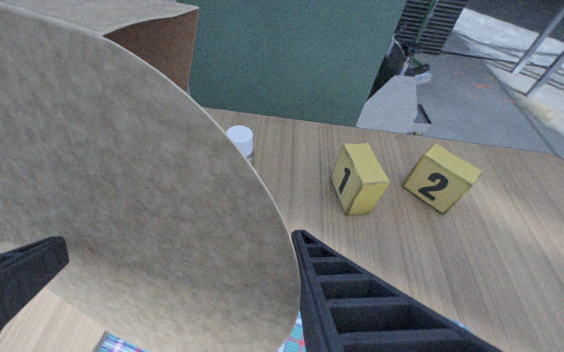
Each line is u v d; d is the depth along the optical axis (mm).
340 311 59
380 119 1408
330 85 710
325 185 426
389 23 595
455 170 375
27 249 94
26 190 100
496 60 2549
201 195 73
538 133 1886
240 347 106
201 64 693
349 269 78
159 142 69
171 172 73
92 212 93
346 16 591
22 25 65
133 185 80
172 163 71
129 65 61
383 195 426
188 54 117
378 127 1445
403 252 368
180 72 122
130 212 87
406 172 463
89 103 70
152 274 101
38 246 94
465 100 2055
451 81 2215
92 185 86
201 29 632
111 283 114
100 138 75
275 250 75
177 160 70
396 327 61
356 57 653
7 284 80
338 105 751
